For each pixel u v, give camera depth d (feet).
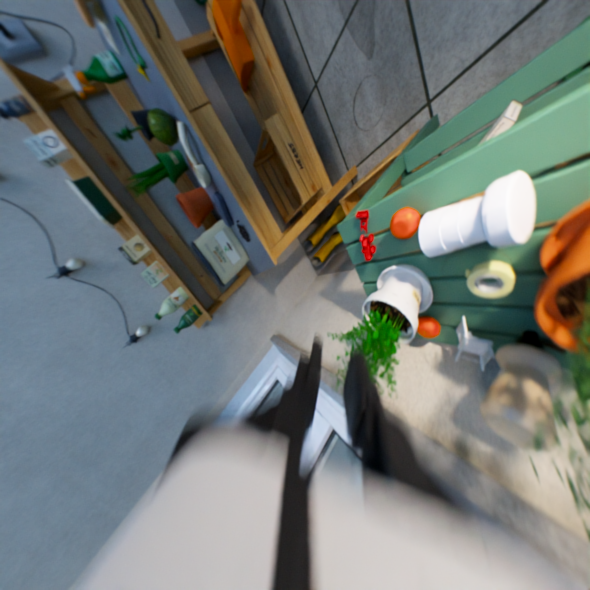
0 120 2.237
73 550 2.717
